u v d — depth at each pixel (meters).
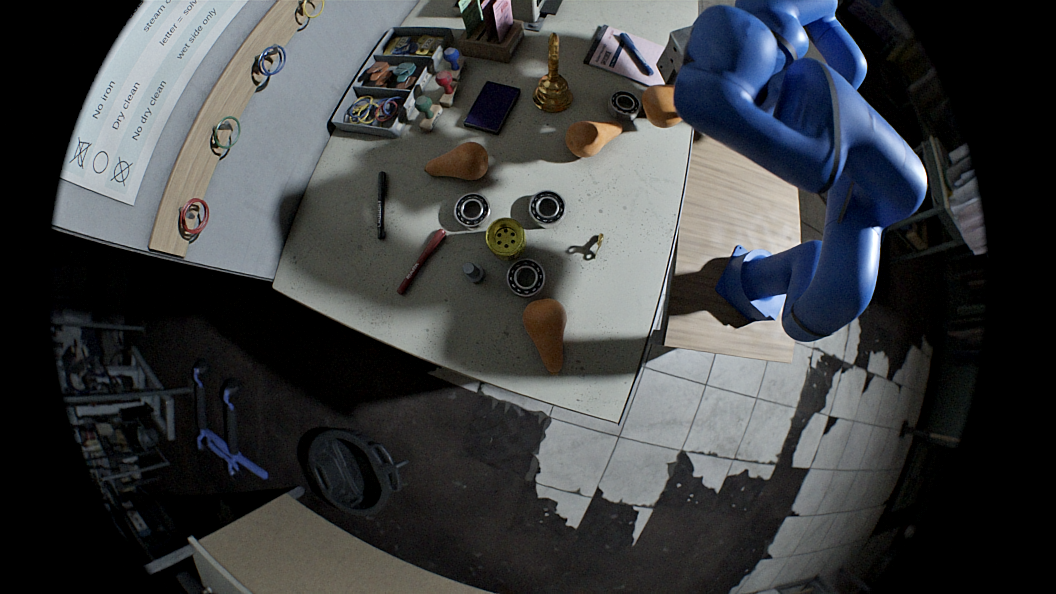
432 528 1.364
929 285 1.219
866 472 1.136
